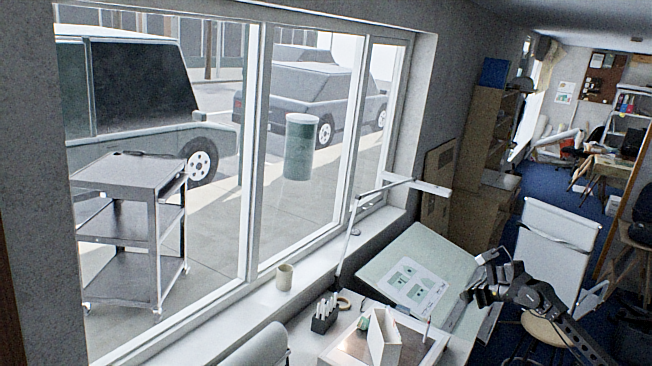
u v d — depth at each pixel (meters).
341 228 2.473
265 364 1.465
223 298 1.702
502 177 4.386
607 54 8.309
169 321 1.538
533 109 7.930
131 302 2.995
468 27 3.037
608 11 2.546
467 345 1.868
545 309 1.145
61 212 0.885
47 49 0.777
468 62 3.299
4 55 0.722
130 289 3.120
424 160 3.018
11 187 0.790
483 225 3.866
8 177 0.780
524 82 4.771
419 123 2.736
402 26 2.074
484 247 3.911
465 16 2.904
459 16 2.791
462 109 3.547
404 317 1.903
